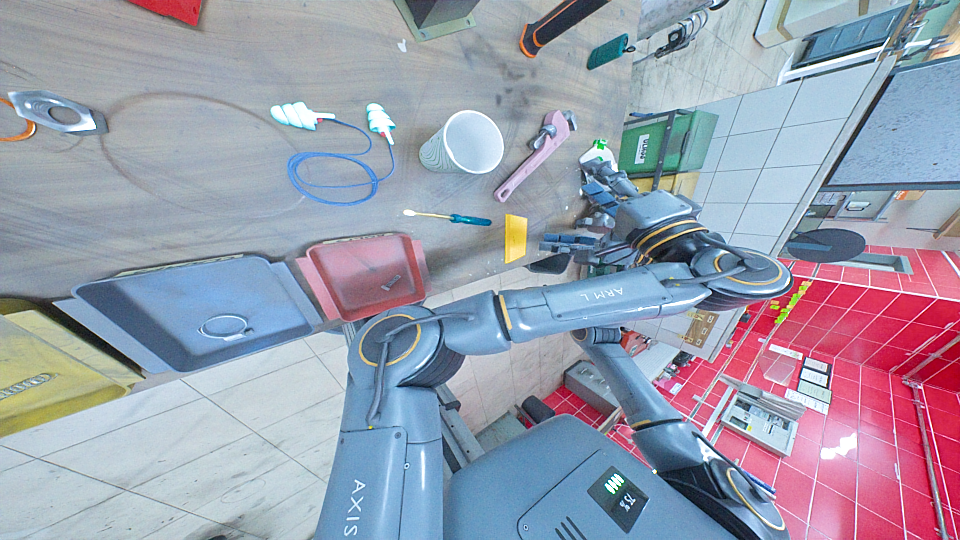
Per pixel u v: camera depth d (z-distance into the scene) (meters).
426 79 0.303
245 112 0.229
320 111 0.258
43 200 0.187
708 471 0.304
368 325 0.225
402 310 0.230
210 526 1.200
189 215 0.233
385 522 0.130
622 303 0.201
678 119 1.249
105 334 0.208
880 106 1.074
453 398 0.535
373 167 0.306
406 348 0.194
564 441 0.290
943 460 2.121
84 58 0.175
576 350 3.070
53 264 0.200
